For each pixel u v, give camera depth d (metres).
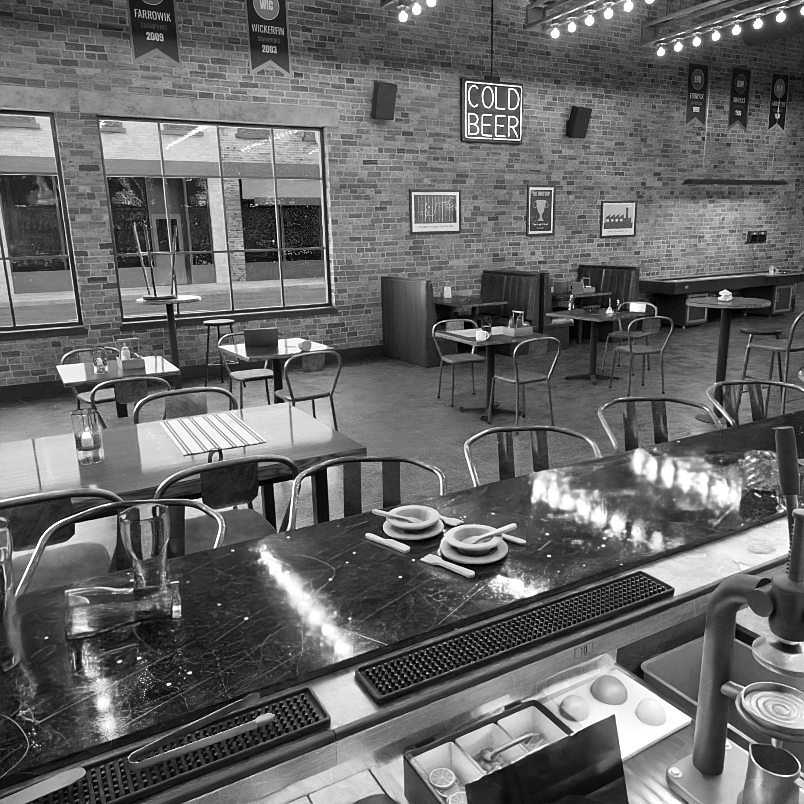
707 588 1.253
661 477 1.799
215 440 2.765
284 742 0.913
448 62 9.515
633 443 2.825
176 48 7.824
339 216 9.185
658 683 1.534
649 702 1.369
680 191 12.160
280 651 1.090
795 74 13.004
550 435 5.890
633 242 11.857
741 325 11.899
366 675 1.041
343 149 9.031
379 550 1.425
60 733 0.924
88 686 1.018
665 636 1.669
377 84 8.736
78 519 1.790
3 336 7.569
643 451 2.009
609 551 1.398
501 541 1.422
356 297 9.536
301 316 9.189
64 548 2.491
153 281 7.349
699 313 11.777
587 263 11.449
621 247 11.746
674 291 11.257
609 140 11.160
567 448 5.534
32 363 7.769
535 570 1.327
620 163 11.367
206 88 8.084
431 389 7.696
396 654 1.078
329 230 9.237
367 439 5.901
